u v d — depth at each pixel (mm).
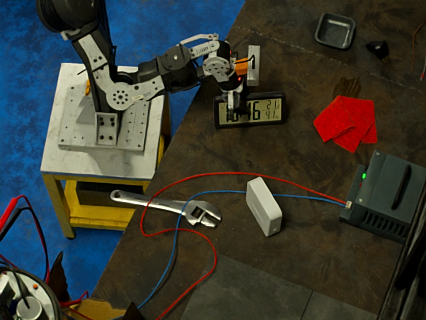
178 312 1749
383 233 1804
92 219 2617
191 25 3148
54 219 2767
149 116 2401
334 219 1849
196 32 3132
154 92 1768
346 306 1750
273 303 1756
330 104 1972
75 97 2423
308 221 1847
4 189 2821
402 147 1936
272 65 2049
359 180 1866
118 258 1808
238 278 1784
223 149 1936
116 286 1777
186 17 3167
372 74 2035
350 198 1845
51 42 3118
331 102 1996
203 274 1789
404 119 1973
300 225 1843
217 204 1869
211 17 3166
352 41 2084
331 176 1901
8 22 3168
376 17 2121
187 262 1803
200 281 1781
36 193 2813
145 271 1794
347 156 1925
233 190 1886
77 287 2651
